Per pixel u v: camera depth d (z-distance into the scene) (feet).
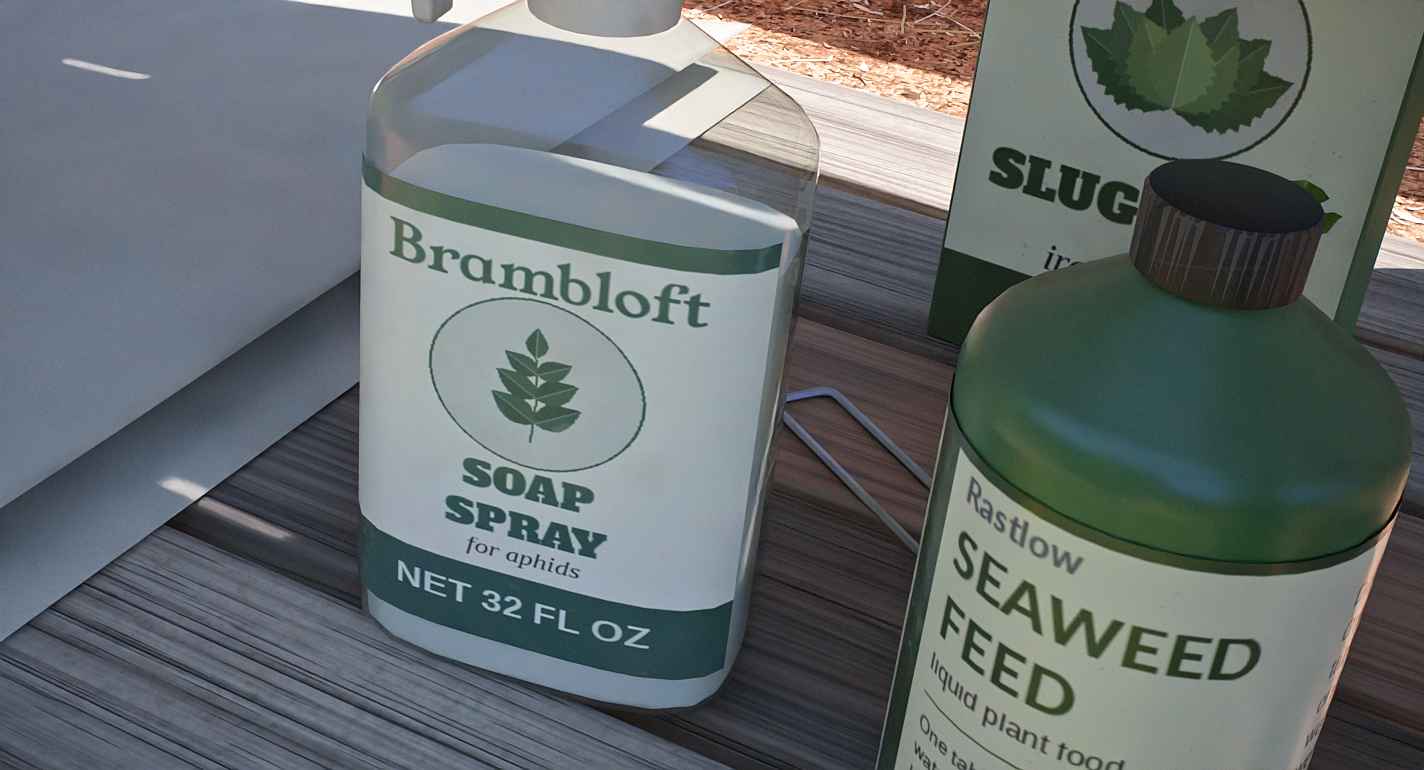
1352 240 1.905
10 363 1.775
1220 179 1.195
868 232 2.469
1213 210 1.149
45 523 1.718
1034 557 1.184
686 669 1.539
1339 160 1.880
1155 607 1.154
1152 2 1.920
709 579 1.495
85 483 1.780
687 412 1.410
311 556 1.739
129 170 2.177
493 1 2.986
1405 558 1.901
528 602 1.533
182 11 2.856
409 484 1.520
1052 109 2.026
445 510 1.516
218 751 1.488
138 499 1.765
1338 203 1.898
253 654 1.597
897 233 2.475
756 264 1.353
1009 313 1.252
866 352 2.177
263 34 2.753
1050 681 1.211
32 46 2.666
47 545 1.689
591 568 1.497
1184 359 1.152
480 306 1.412
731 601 1.525
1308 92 1.870
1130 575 1.149
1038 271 2.112
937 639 1.291
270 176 2.174
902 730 1.362
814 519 1.860
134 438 1.855
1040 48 2.005
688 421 1.414
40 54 2.643
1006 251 2.124
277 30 2.769
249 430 1.888
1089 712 1.206
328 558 1.732
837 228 2.471
